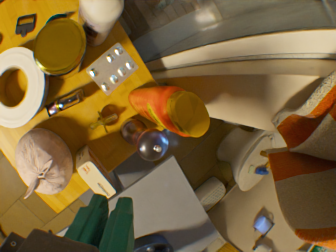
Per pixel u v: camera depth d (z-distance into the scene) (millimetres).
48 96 329
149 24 693
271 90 211
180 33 1242
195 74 347
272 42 209
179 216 547
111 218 110
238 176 1253
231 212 1503
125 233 96
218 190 1581
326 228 79
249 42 245
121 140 422
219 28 815
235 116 318
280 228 1072
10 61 232
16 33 256
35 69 263
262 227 1125
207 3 1275
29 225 961
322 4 383
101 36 287
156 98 257
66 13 308
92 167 297
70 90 351
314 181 143
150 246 462
